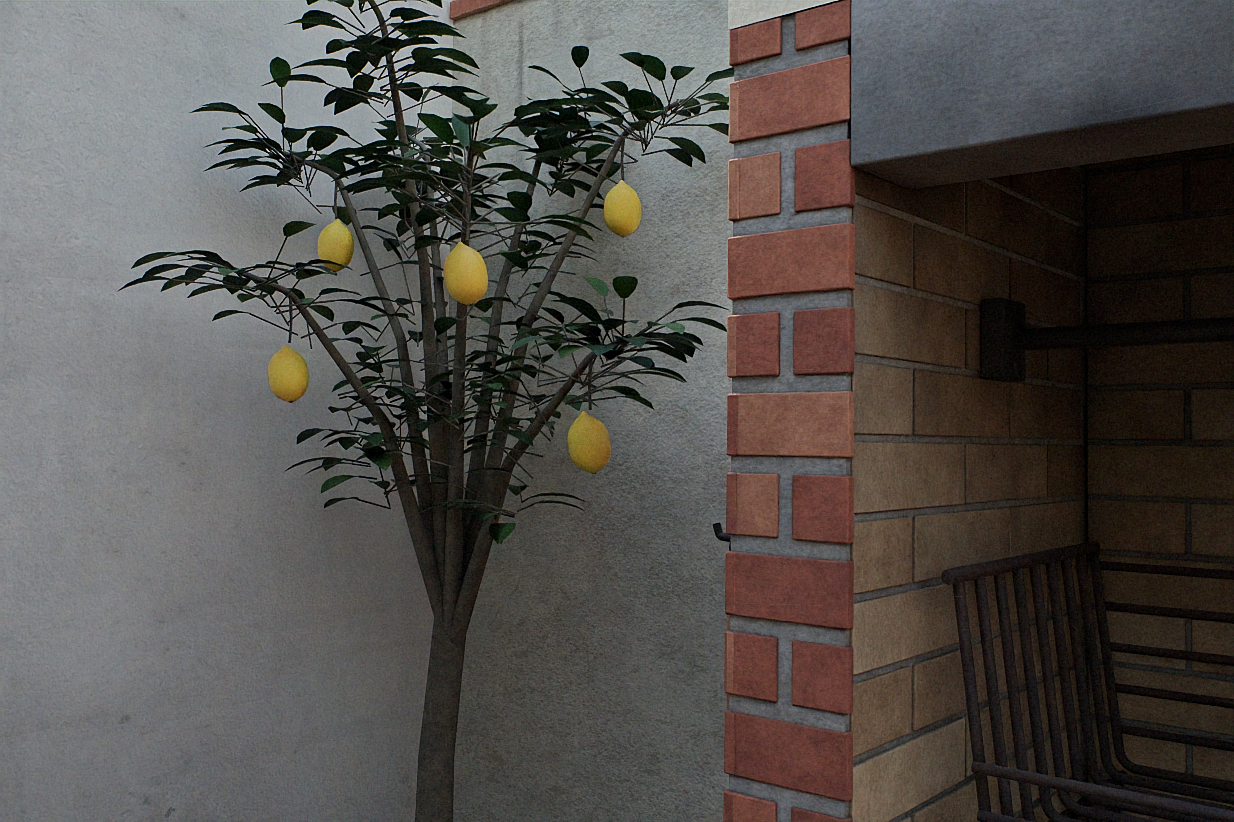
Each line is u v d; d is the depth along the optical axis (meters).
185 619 1.834
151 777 1.787
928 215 1.045
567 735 2.040
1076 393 1.358
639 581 1.946
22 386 1.644
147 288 1.791
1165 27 0.775
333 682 2.054
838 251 0.930
